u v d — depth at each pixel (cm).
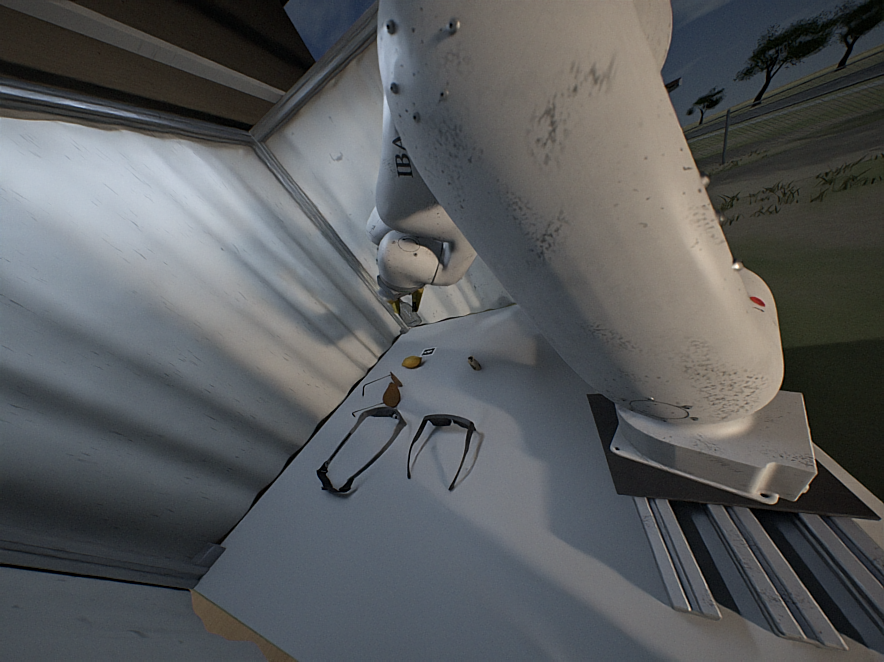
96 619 27.7
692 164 6.9
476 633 24.3
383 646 25.9
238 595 36.2
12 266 36.4
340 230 91.0
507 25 6.0
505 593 26.1
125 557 35.2
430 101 7.7
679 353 9.6
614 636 21.3
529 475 36.0
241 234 65.0
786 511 23.3
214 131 62.5
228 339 56.4
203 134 61.8
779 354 11.4
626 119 6.3
